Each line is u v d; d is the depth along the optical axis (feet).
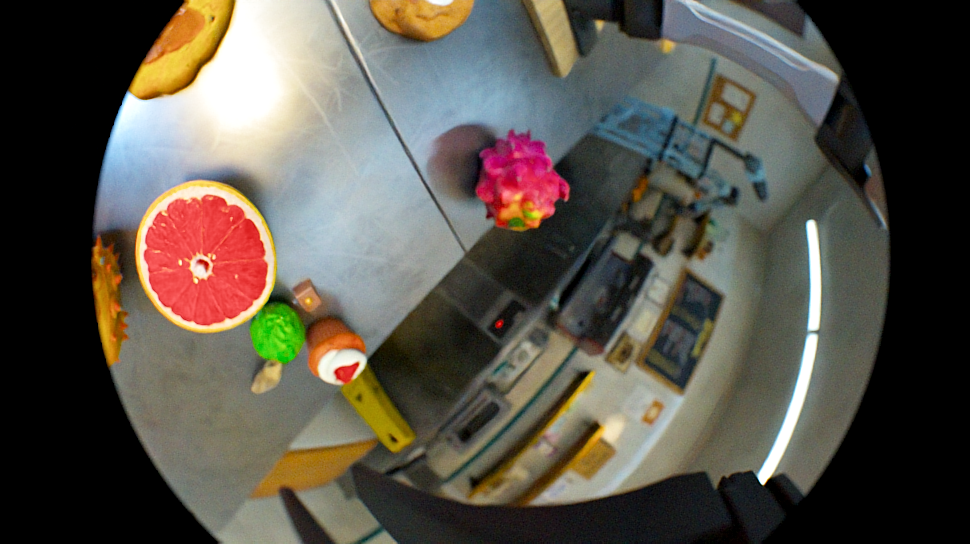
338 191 0.590
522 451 3.995
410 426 3.730
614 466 3.817
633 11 0.457
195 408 0.288
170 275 0.167
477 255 5.344
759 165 2.497
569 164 6.219
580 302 5.235
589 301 5.198
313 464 1.768
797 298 2.669
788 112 2.218
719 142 3.035
